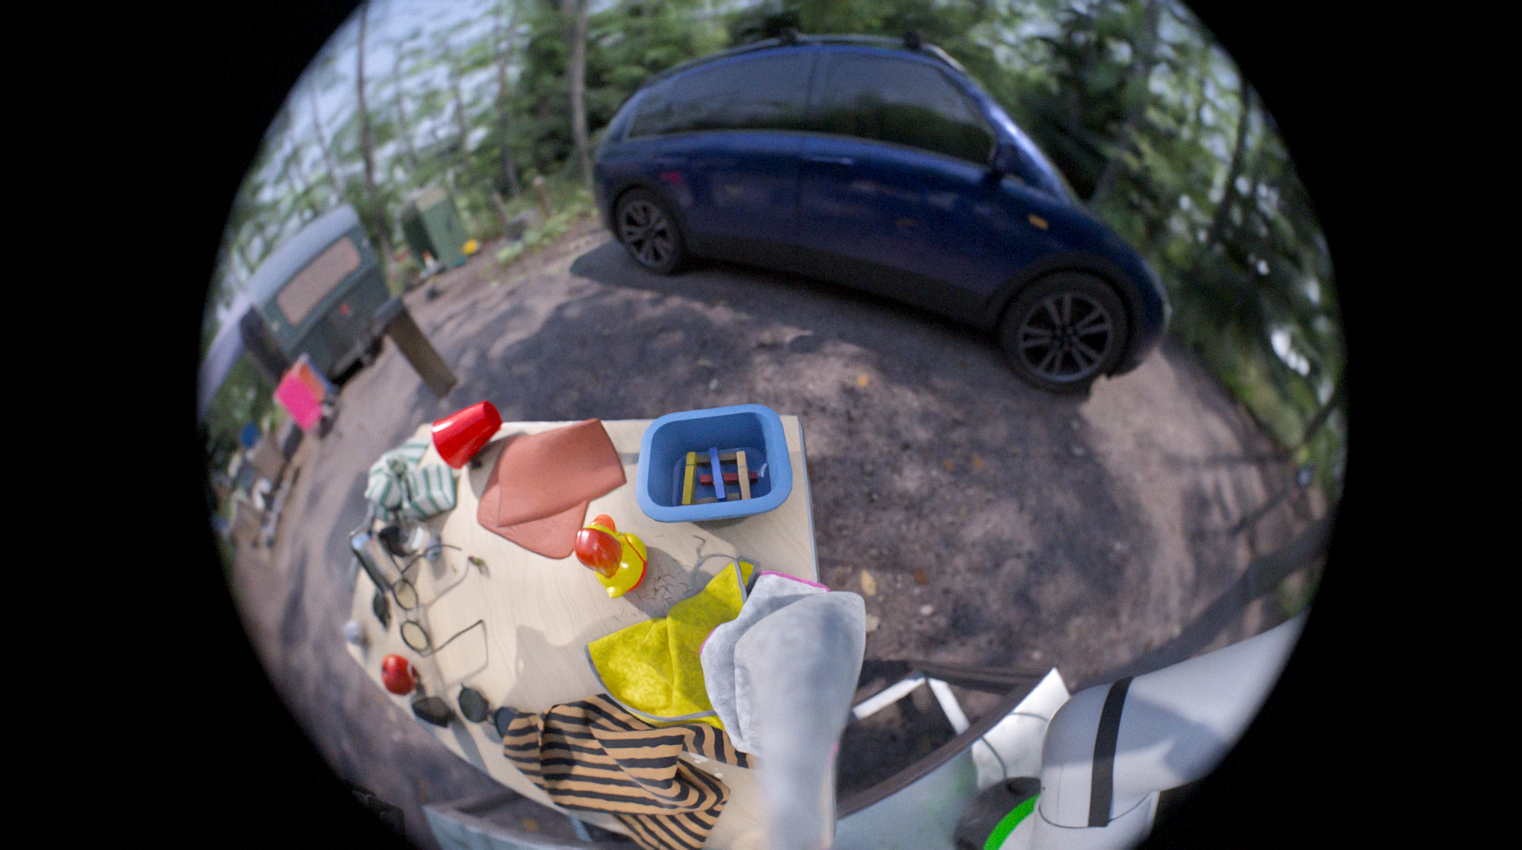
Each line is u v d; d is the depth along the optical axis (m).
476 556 0.292
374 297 2.044
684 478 0.387
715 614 0.268
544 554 0.310
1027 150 0.782
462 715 0.135
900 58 0.778
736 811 0.131
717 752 0.166
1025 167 0.818
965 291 1.290
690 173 1.487
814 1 1.887
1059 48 1.804
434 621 0.210
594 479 0.382
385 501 0.248
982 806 0.111
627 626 0.266
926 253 1.263
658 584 0.300
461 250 4.021
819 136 1.132
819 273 1.678
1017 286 1.113
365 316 1.818
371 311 2.049
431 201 3.014
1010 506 1.003
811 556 0.325
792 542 0.335
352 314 1.578
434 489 0.336
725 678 0.220
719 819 0.122
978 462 1.145
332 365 1.444
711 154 1.366
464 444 0.352
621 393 1.451
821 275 1.688
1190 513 0.720
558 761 0.134
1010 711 0.215
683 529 0.346
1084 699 0.106
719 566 0.318
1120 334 0.914
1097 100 2.156
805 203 1.364
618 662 0.233
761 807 0.135
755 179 1.377
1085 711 0.093
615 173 1.687
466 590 0.256
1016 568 0.837
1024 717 0.199
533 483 0.357
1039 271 1.005
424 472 0.332
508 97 2.498
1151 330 0.806
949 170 0.965
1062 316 1.145
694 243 1.895
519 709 0.172
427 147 6.990
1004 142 0.679
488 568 0.285
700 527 0.348
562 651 0.235
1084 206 0.911
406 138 4.194
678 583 0.303
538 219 4.125
